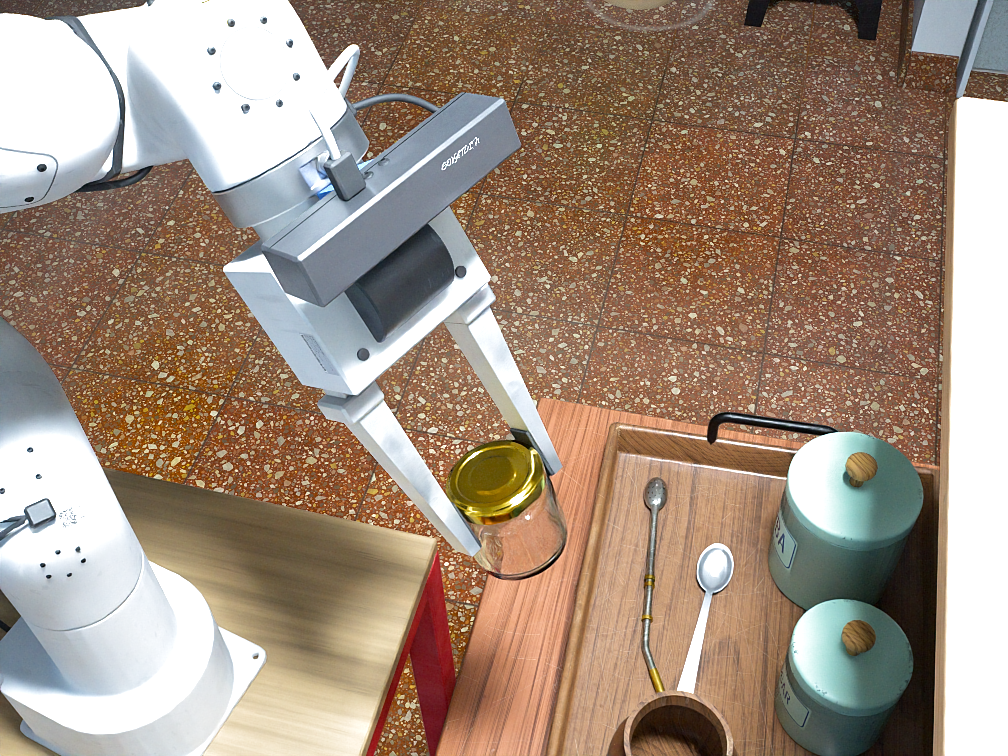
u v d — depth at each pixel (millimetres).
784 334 2207
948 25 2525
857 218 2395
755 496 1002
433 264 574
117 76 580
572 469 1032
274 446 2075
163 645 788
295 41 541
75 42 499
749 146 2540
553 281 2307
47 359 2214
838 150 2525
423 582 935
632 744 835
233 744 850
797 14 2834
